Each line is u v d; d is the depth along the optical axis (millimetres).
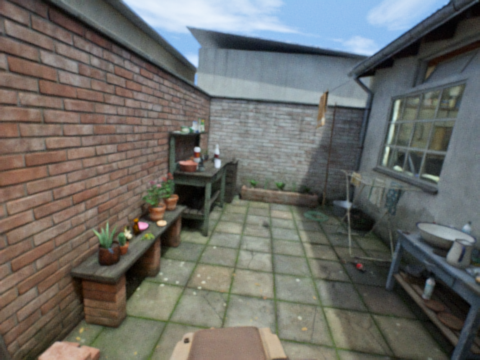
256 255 2755
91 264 1570
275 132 4733
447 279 1630
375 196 2903
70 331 1569
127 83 1900
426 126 4424
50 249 1341
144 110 2231
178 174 2969
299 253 2880
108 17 3374
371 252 3057
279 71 5591
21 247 1174
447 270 1610
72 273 1486
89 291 1585
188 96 3427
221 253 2730
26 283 1218
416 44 3059
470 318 1430
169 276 2241
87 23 1401
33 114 1159
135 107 2057
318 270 2554
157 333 1627
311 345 1638
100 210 1739
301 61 5496
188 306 1893
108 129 1736
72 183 1458
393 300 2174
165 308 1852
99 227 1748
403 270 2694
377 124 3973
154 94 2376
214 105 4736
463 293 1505
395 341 1732
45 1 1153
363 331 1796
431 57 2884
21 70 1081
